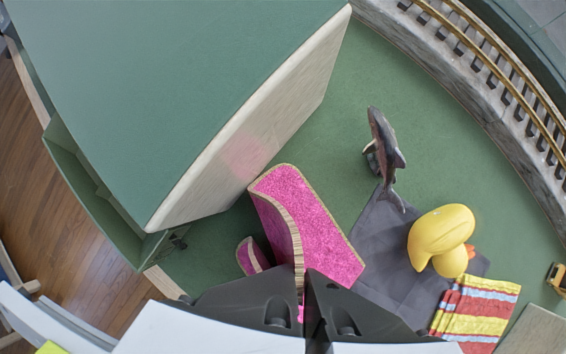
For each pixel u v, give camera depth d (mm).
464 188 250
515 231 240
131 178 104
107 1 115
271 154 235
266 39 105
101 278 889
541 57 221
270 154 231
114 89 108
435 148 256
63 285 897
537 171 210
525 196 242
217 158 115
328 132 263
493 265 238
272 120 149
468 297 222
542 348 158
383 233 251
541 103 202
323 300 75
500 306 216
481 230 244
